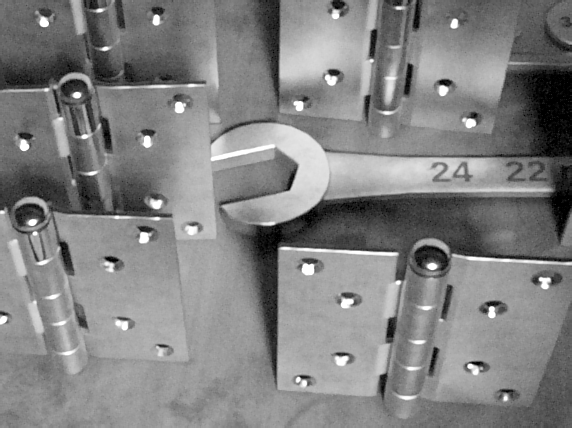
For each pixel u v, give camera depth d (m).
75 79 0.387
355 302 0.367
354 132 0.487
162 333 0.413
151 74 0.475
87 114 0.392
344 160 0.469
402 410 0.402
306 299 0.367
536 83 0.495
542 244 0.446
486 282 0.347
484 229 0.452
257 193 0.472
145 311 0.402
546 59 0.478
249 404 0.416
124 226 0.362
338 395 0.415
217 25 0.532
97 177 0.419
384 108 0.469
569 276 0.340
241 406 0.416
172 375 0.426
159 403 0.419
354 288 0.359
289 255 0.349
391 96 0.463
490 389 0.399
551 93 0.491
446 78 0.459
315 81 0.476
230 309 0.440
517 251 0.445
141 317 0.406
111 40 0.451
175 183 0.432
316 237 0.457
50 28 0.458
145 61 0.469
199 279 0.450
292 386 0.415
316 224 0.461
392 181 0.461
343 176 0.464
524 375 0.388
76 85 0.386
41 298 0.388
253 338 0.432
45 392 0.426
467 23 0.434
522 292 0.349
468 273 0.345
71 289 0.398
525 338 0.370
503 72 0.450
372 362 0.394
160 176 0.429
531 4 0.519
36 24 0.456
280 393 0.418
